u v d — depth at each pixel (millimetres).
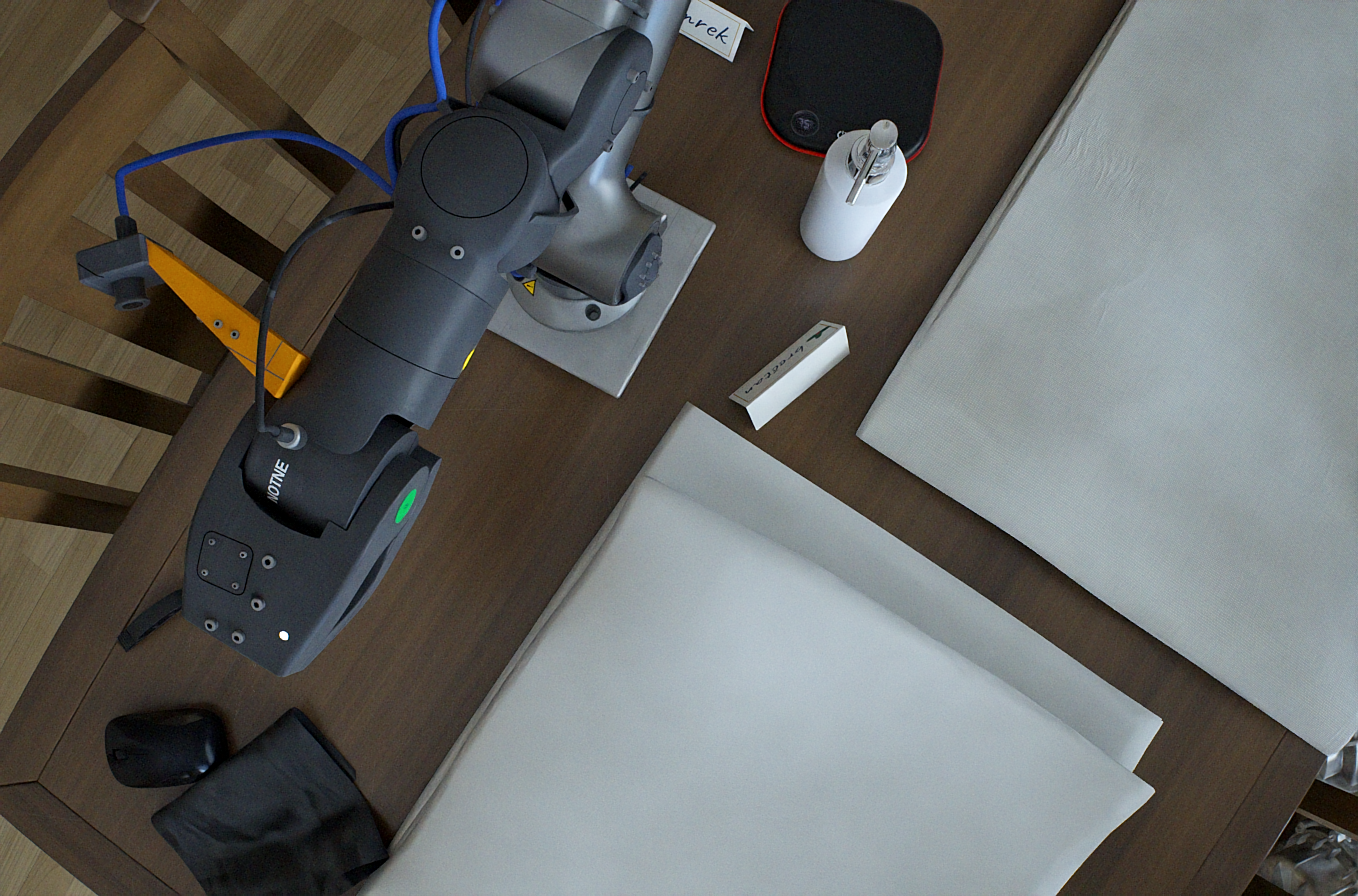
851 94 812
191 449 820
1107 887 803
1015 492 773
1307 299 810
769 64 821
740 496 806
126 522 817
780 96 812
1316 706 766
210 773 783
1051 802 766
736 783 783
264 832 797
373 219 828
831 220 730
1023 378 793
